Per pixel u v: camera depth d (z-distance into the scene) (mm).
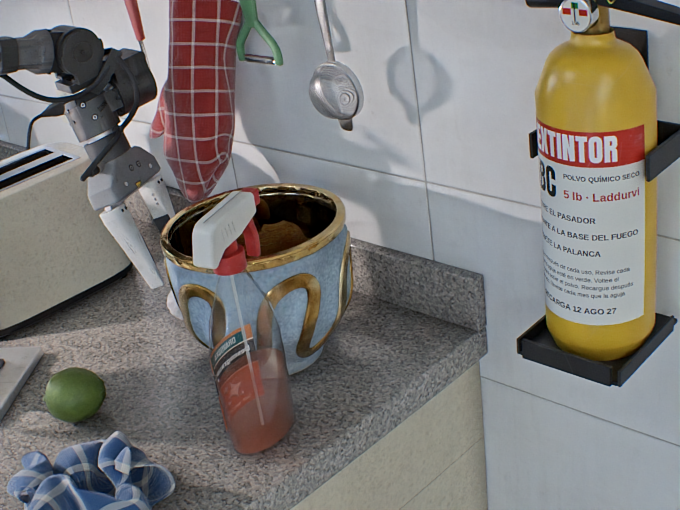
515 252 1085
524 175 1030
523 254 1077
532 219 1048
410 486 1148
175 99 1227
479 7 978
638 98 795
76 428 1086
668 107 871
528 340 933
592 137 805
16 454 1054
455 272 1144
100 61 1156
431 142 1106
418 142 1120
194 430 1054
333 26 1137
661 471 1056
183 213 1145
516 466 1230
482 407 1226
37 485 924
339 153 1223
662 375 1003
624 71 791
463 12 996
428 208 1155
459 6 996
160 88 1440
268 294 1021
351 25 1116
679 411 1005
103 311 1334
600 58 793
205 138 1221
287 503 967
